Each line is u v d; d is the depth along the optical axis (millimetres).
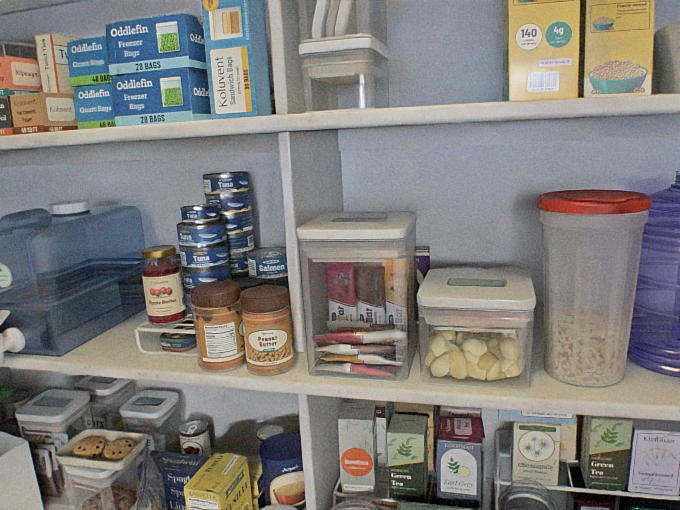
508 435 1109
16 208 1305
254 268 955
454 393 704
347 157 1064
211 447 1312
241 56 712
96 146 1183
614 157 939
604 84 654
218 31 712
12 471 1010
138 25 708
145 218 1214
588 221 975
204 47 741
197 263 919
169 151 1140
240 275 1028
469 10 946
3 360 856
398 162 1040
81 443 1061
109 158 1182
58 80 829
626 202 622
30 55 1082
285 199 807
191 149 1125
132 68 724
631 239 704
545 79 620
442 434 906
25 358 890
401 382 741
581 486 927
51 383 1406
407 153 1032
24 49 1198
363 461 955
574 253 994
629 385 693
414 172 1037
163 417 1197
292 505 990
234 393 1260
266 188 1122
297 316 847
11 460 1007
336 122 661
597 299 755
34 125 802
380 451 1053
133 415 1178
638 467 860
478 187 1012
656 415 640
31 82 848
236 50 712
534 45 615
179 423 1324
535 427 891
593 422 863
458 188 1022
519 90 630
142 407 1194
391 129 1011
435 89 992
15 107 803
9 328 882
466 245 1043
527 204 996
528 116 604
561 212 650
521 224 1007
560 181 972
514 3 610
